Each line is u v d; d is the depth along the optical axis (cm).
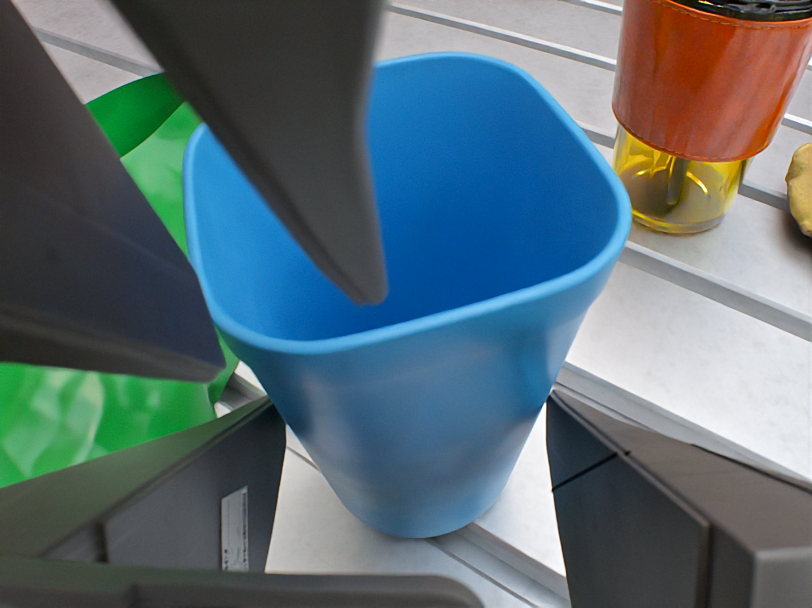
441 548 15.8
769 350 18.8
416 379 8.8
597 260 8.2
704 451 8.2
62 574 5.0
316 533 16.2
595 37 31.6
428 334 7.8
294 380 8.2
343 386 8.3
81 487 7.2
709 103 17.3
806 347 18.8
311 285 14.7
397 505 13.0
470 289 15.6
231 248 11.4
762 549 5.3
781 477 7.0
